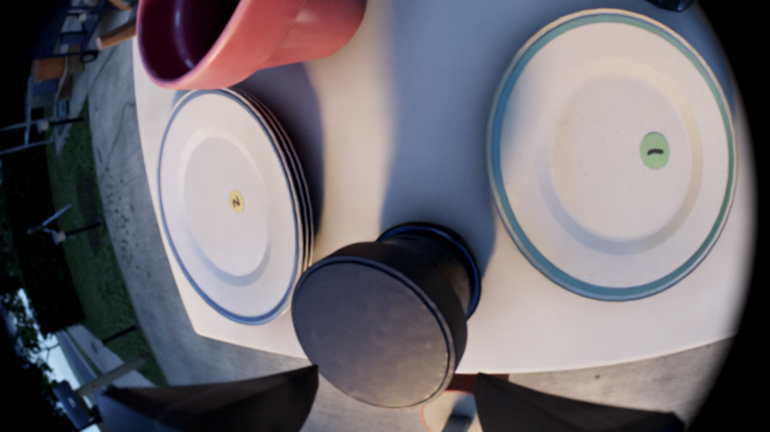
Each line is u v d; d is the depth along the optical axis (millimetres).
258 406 77
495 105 188
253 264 317
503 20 187
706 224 133
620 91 154
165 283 2035
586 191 179
